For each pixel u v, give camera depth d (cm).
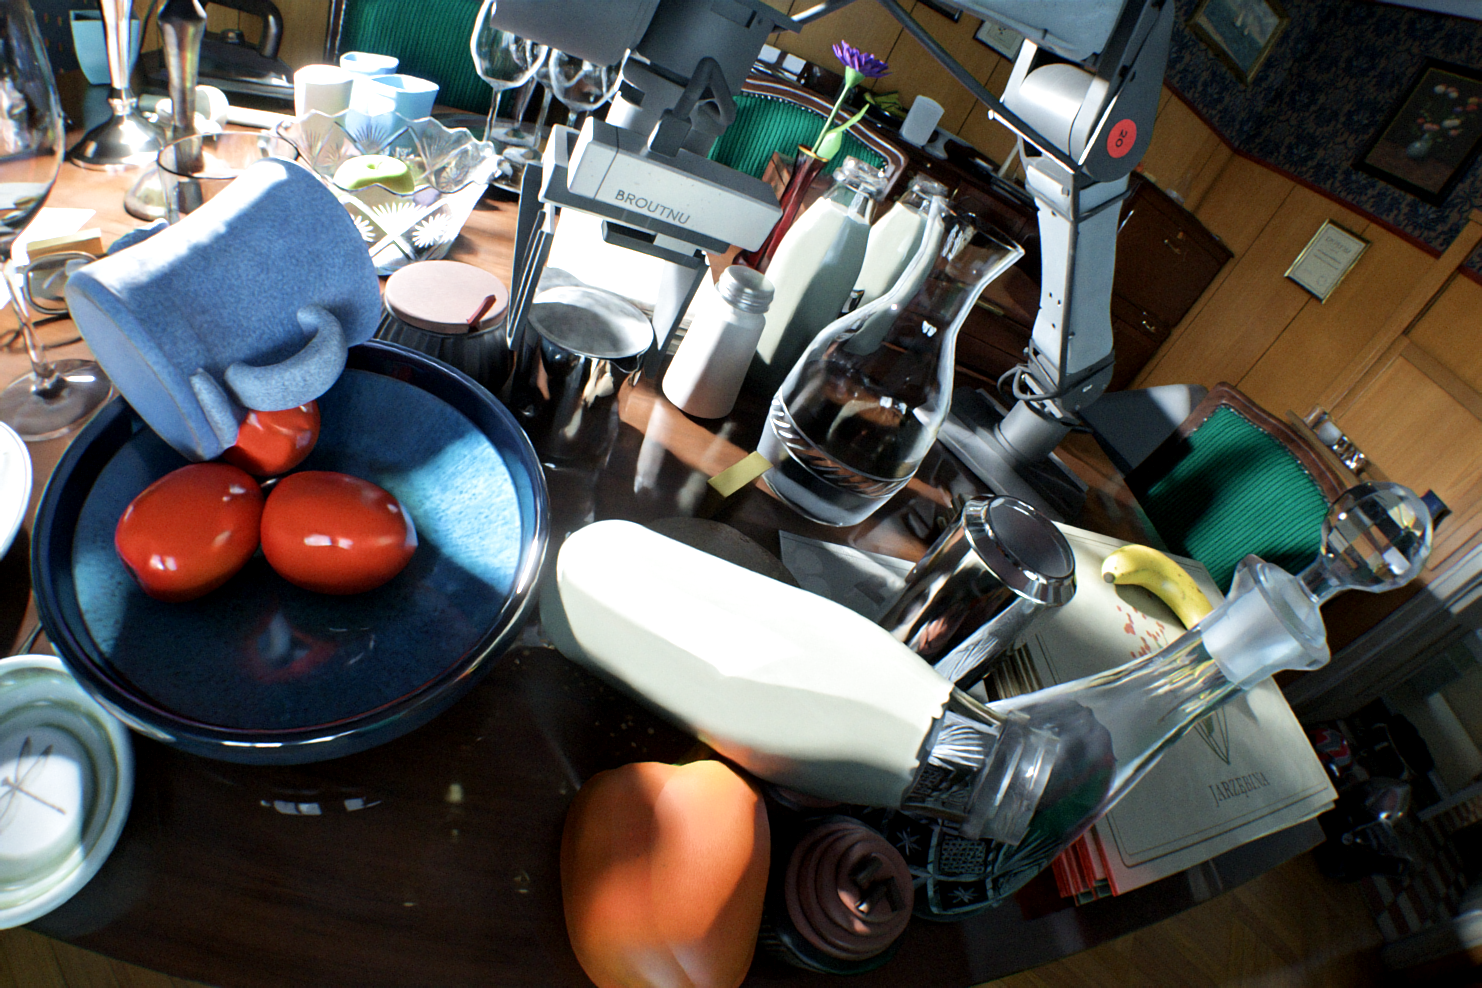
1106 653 36.3
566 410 32.4
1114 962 90.7
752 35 23.2
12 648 14.4
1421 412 144.1
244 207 17.7
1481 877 145.9
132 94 36.8
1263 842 32.2
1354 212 175.5
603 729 24.4
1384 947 108.1
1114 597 42.1
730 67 24.0
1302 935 106.1
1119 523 61.2
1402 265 155.4
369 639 20.9
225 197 17.8
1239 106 223.4
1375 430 161.1
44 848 10.8
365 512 20.1
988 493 52.9
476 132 72.0
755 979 18.4
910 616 26.3
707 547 34.0
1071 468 66.2
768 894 18.4
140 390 16.9
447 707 18.2
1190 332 260.2
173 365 14.9
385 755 19.7
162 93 49.3
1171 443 94.1
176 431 17.9
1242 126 230.5
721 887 14.8
